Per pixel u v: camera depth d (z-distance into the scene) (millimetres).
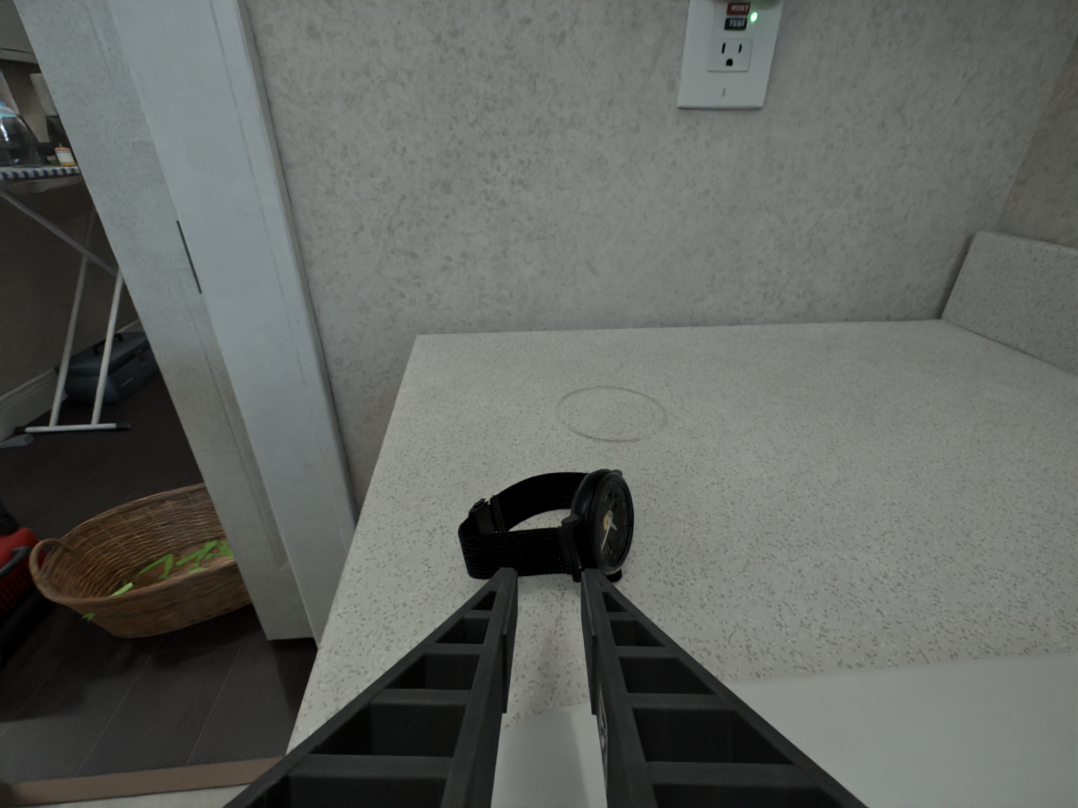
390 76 372
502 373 388
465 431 314
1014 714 152
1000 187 456
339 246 427
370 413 507
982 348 437
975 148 437
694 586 208
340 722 77
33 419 1984
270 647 1123
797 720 150
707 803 66
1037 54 406
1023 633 190
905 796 133
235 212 395
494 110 389
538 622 193
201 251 407
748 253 464
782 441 305
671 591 206
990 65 407
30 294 2009
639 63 383
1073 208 409
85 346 2271
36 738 954
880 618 195
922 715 151
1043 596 205
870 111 415
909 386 371
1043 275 408
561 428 317
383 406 505
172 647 1122
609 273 461
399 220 421
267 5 346
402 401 347
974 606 200
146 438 1870
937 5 383
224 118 364
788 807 65
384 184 407
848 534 235
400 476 273
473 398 352
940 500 257
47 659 1095
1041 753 142
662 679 97
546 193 422
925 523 242
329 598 610
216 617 1191
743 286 479
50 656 1101
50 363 2087
